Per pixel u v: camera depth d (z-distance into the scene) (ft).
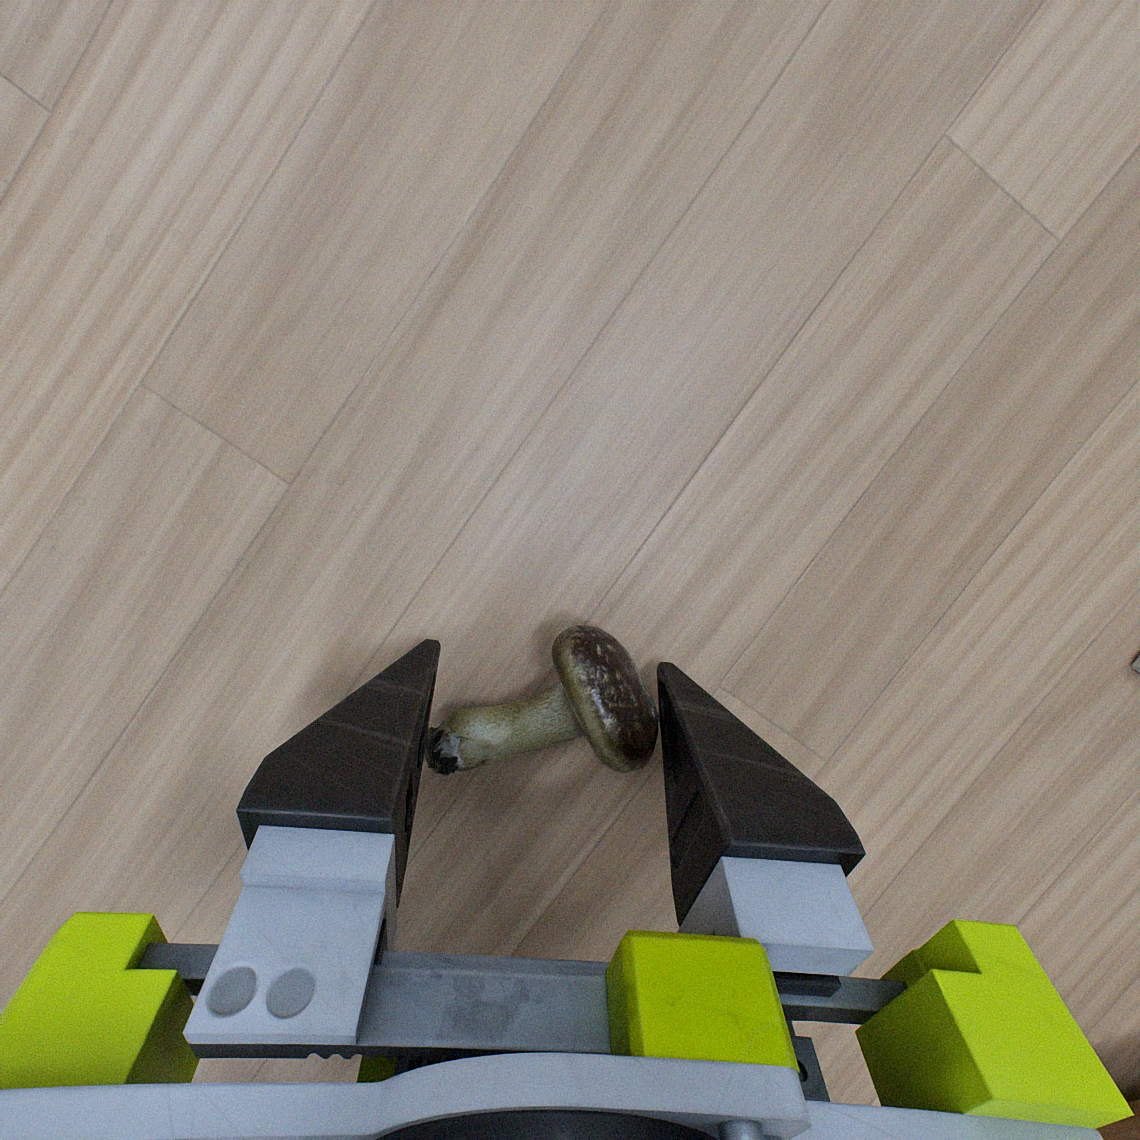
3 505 0.497
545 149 0.488
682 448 0.532
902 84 0.501
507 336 0.507
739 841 0.355
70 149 0.464
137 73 0.460
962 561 0.568
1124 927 0.640
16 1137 0.255
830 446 0.542
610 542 0.540
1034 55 0.506
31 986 0.310
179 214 0.475
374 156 0.479
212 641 0.526
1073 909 0.633
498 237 0.495
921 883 0.616
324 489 0.514
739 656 0.565
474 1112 0.248
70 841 0.543
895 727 0.588
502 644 0.546
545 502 0.530
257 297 0.488
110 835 0.545
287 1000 0.288
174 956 0.335
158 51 0.459
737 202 0.505
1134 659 0.596
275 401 0.501
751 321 0.520
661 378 0.522
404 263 0.492
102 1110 0.263
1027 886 0.626
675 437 0.530
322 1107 0.270
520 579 0.538
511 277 0.500
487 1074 0.253
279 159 0.475
